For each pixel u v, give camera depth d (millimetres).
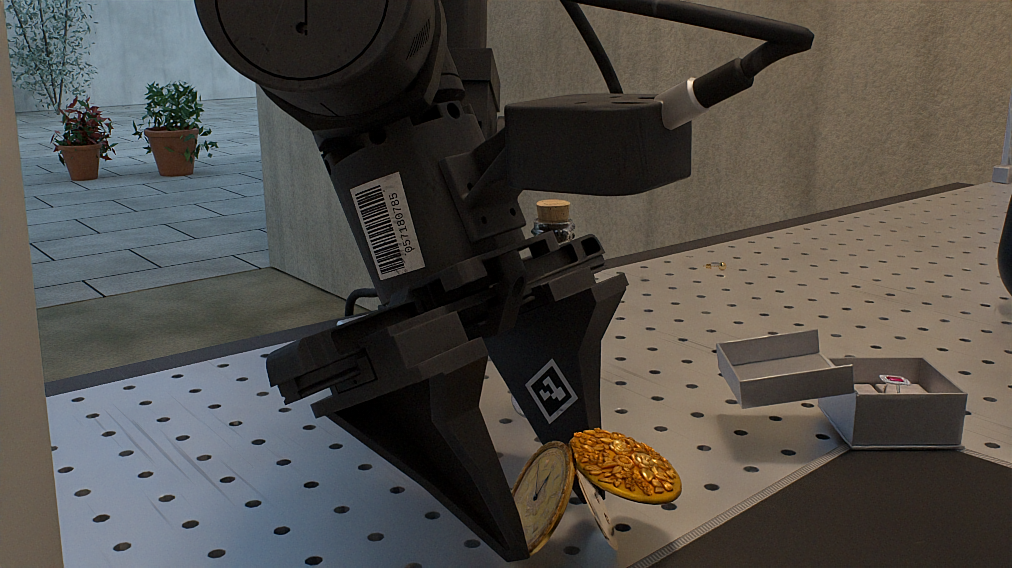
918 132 1627
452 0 485
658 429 443
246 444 427
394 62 273
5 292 238
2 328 236
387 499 378
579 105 278
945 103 1582
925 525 351
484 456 313
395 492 389
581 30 427
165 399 477
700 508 369
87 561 337
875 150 1695
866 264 716
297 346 275
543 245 342
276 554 340
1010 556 330
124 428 445
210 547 345
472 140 332
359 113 303
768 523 353
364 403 332
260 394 486
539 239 338
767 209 1898
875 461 400
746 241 790
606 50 2165
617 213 2230
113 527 359
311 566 333
